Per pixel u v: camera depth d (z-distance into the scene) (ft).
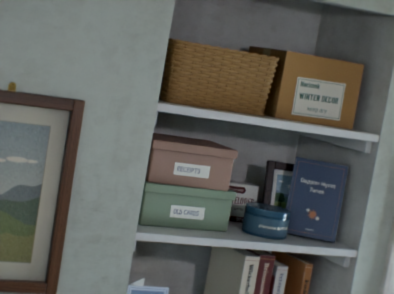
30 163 7.453
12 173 7.406
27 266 7.570
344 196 9.192
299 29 9.820
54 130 7.492
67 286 7.761
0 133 7.319
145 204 8.280
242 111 8.476
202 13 9.347
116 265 7.911
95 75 7.587
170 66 8.137
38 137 7.448
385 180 8.906
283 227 8.766
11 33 7.262
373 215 8.910
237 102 8.429
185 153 8.385
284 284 9.073
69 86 7.513
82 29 7.487
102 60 7.592
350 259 8.999
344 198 9.188
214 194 8.553
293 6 9.751
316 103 8.781
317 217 9.050
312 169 9.123
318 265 9.445
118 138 7.749
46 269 7.639
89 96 7.593
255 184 9.883
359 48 9.243
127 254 7.937
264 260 8.914
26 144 7.417
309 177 9.115
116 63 7.645
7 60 7.281
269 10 9.645
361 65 8.890
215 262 9.287
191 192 8.446
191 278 9.741
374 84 8.971
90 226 7.764
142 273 9.505
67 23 7.430
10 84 7.309
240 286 8.821
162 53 7.794
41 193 7.526
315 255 9.509
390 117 8.822
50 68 7.428
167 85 8.172
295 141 10.003
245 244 8.405
